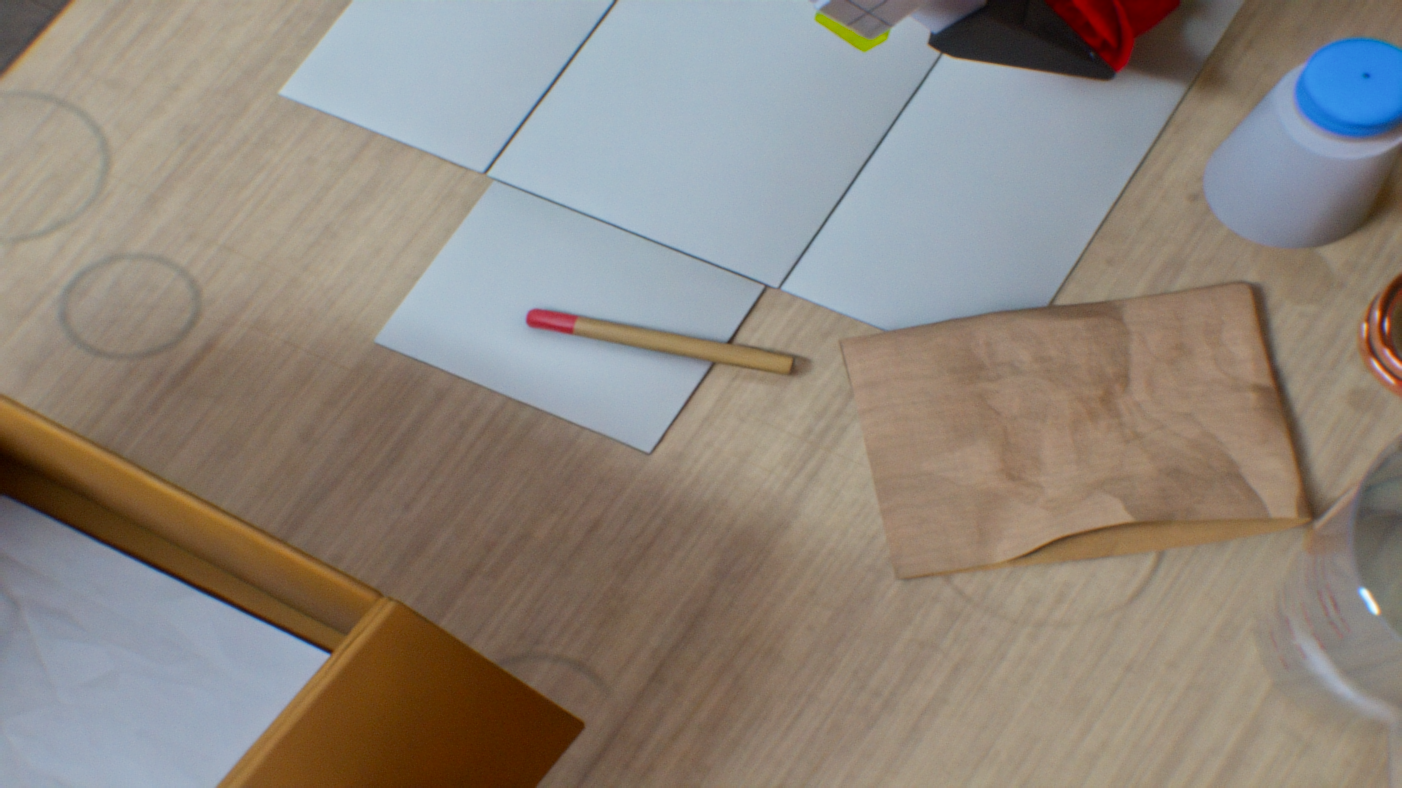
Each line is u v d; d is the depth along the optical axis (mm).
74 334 827
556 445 810
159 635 776
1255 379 807
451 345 822
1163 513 776
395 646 588
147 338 826
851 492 802
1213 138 853
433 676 602
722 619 786
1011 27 737
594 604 788
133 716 765
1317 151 761
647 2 874
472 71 863
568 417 811
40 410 816
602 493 803
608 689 777
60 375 821
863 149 850
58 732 763
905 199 841
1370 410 812
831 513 799
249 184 849
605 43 867
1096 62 759
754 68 863
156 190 848
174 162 853
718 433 811
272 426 813
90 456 607
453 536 798
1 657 773
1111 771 765
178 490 598
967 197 841
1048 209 840
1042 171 845
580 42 866
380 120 855
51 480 802
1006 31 738
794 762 767
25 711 766
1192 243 837
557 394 814
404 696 597
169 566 790
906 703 774
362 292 832
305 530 799
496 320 825
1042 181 844
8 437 704
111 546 793
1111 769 765
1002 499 797
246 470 807
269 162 852
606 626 785
